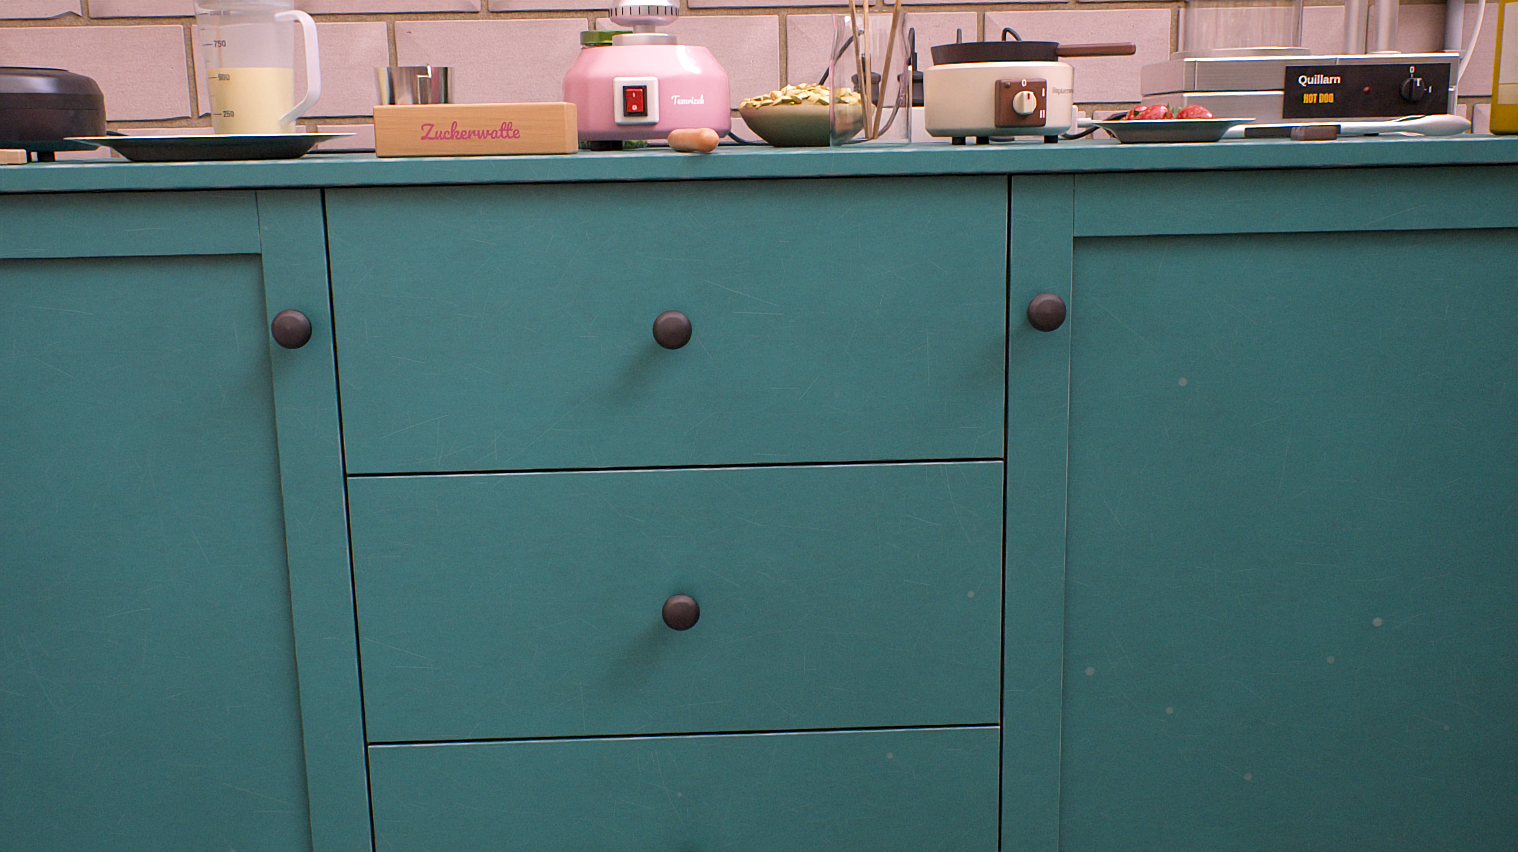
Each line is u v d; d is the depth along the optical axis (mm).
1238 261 1267
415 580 1291
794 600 1307
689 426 1272
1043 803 1354
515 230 1233
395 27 1772
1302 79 1471
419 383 1256
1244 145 1228
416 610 1297
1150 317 1274
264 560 1291
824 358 1264
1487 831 1383
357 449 1266
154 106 1781
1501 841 1386
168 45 1768
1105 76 1812
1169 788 1364
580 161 1212
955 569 1306
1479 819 1381
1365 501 1314
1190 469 1303
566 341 1254
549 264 1240
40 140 1383
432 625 1300
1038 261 1253
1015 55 1383
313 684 1307
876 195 1238
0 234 1220
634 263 1242
